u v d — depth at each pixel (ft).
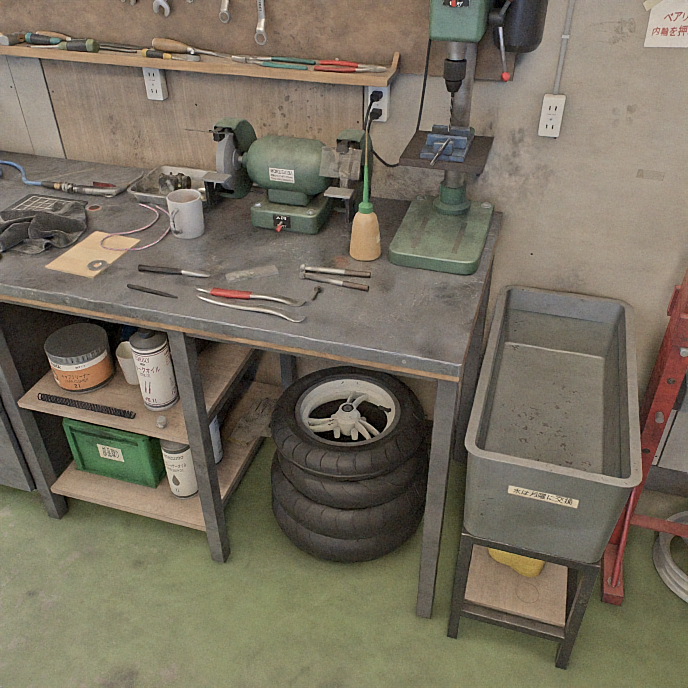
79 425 6.167
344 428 5.985
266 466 7.186
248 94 5.754
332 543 6.029
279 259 5.071
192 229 5.299
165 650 5.588
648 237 5.442
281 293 4.696
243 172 5.502
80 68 6.087
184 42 5.582
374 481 5.675
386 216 5.621
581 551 4.604
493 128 5.312
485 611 5.384
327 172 5.215
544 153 5.306
